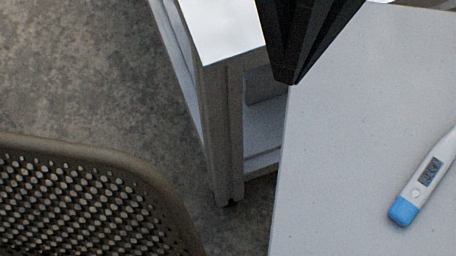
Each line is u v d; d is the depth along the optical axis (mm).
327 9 466
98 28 1578
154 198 870
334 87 752
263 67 1284
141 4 1589
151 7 1435
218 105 1062
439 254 712
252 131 1364
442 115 744
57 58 1563
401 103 747
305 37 467
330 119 745
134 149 1516
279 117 1369
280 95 1379
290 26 493
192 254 935
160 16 1431
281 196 727
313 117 745
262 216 1480
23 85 1551
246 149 1356
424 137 739
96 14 1585
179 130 1523
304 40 469
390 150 736
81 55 1564
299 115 746
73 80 1552
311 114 746
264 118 1369
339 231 719
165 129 1524
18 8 1591
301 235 718
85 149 829
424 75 754
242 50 955
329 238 717
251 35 959
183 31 1411
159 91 1543
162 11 1433
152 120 1529
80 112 1535
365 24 768
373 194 726
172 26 1414
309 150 738
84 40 1572
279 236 718
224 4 970
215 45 957
